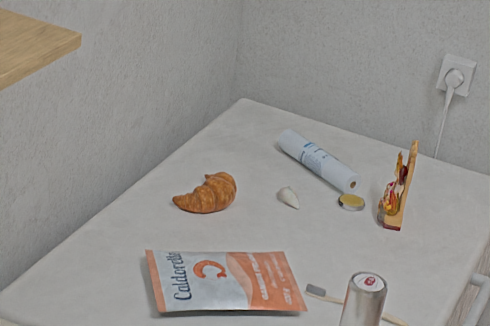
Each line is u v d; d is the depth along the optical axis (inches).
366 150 92.09
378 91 97.05
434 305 73.51
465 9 91.26
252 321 69.06
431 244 80.33
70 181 78.51
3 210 71.08
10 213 72.03
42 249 77.74
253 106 96.41
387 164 90.42
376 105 97.62
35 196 74.44
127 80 82.02
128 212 78.20
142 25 81.51
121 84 81.29
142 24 81.46
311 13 96.86
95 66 76.67
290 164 88.00
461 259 79.10
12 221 72.59
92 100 77.81
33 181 73.55
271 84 101.01
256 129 92.58
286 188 82.68
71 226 80.86
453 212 84.97
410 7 93.07
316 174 87.16
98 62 76.89
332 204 83.36
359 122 98.88
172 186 82.28
